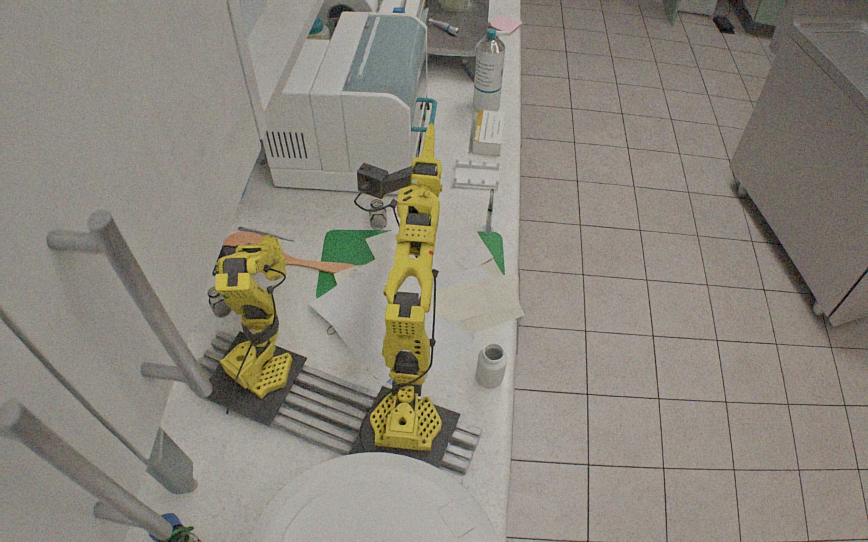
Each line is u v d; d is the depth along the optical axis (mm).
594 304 2231
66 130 271
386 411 975
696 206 2521
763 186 2312
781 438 1885
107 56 297
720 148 2747
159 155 370
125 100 322
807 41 1872
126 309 346
